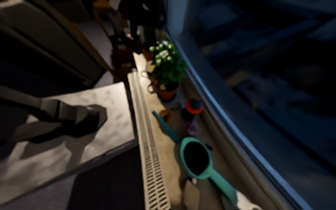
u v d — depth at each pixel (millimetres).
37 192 812
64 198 784
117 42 1380
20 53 842
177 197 283
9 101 313
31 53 849
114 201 754
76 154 455
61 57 965
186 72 422
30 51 842
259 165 253
